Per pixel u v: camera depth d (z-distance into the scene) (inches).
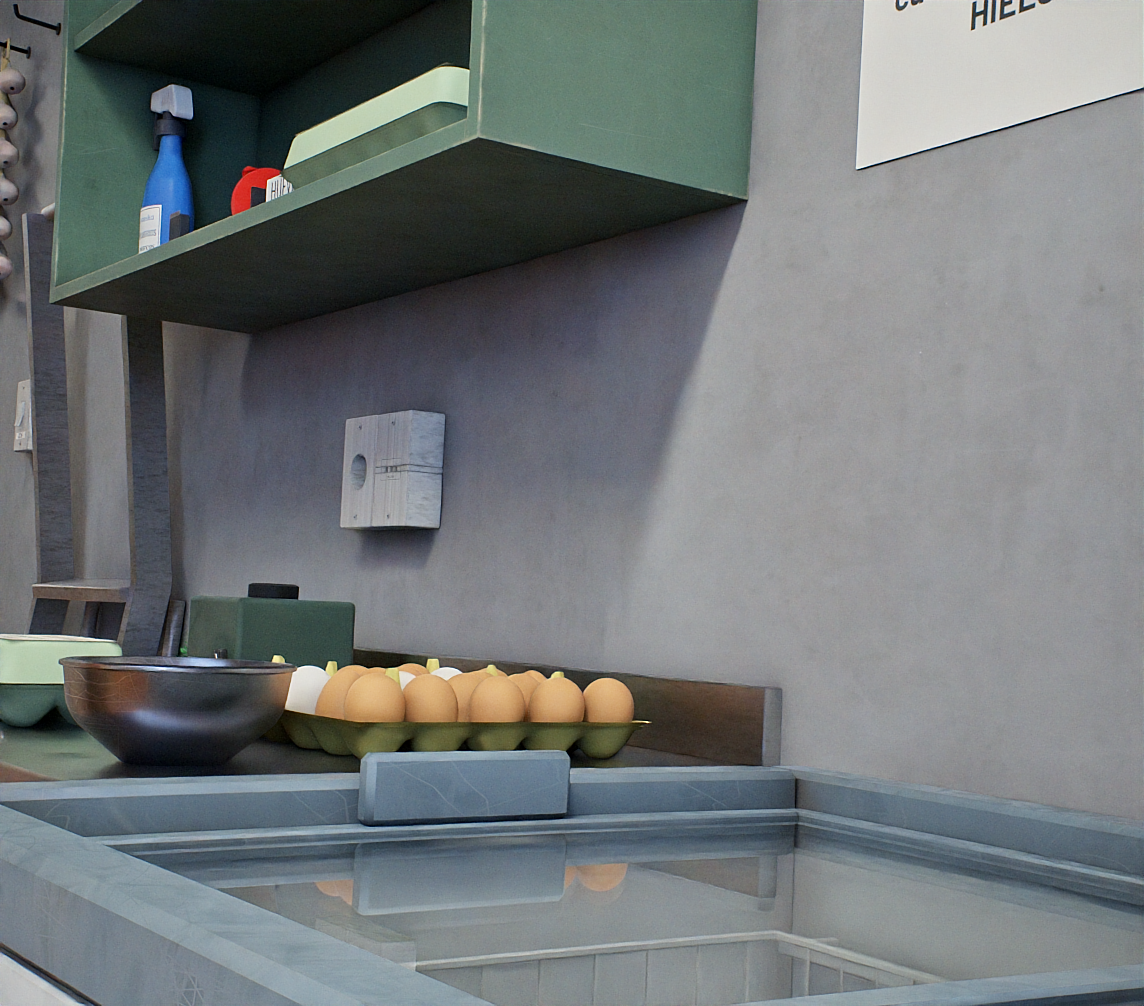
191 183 84.29
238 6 73.65
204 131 84.77
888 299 48.51
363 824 37.52
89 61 81.65
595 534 59.73
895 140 48.73
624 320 59.26
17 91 120.72
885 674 47.46
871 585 48.16
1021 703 43.47
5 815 30.00
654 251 58.10
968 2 46.89
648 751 54.32
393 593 71.87
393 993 17.49
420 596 69.90
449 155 50.45
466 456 67.66
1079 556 42.32
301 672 49.38
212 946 19.96
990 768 44.15
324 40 77.29
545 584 62.15
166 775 41.01
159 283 73.84
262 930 20.49
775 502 51.85
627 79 51.45
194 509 91.15
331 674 50.79
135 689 41.82
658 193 53.73
